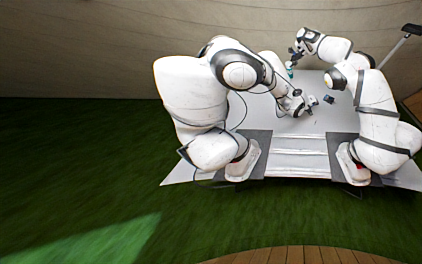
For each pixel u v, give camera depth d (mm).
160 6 918
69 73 1544
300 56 795
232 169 540
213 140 339
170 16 955
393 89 1688
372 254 983
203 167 313
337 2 825
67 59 1391
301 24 932
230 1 836
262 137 713
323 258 881
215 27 982
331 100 909
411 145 343
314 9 856
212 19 934
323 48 453
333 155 651
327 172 607
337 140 708
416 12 919
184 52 1195
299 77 1163
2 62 1481
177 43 1127
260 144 685
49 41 1253
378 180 589
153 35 1095
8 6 1075
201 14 917
